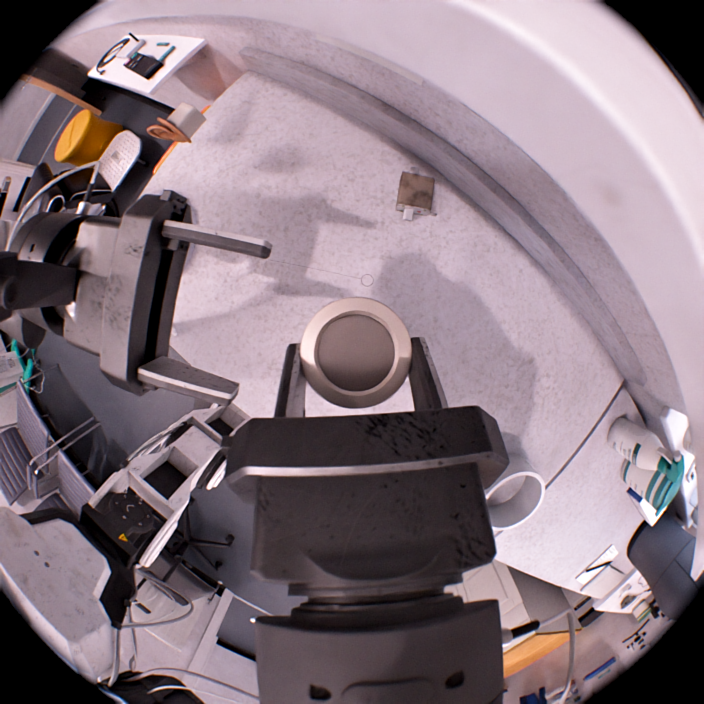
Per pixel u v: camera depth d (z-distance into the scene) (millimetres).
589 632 950
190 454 686
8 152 965
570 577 519
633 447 362
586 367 418
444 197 396
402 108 316
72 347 1436
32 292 99
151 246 136
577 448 469
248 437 112
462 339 424
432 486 98
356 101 331
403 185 368
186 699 120
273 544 84
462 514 89
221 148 397
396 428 113
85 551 239
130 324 136
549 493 476
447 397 437
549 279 403
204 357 446
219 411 966
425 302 419
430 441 108
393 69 241
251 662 1744
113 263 129
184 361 1395
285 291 426
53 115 1149
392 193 399
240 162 400
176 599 867
